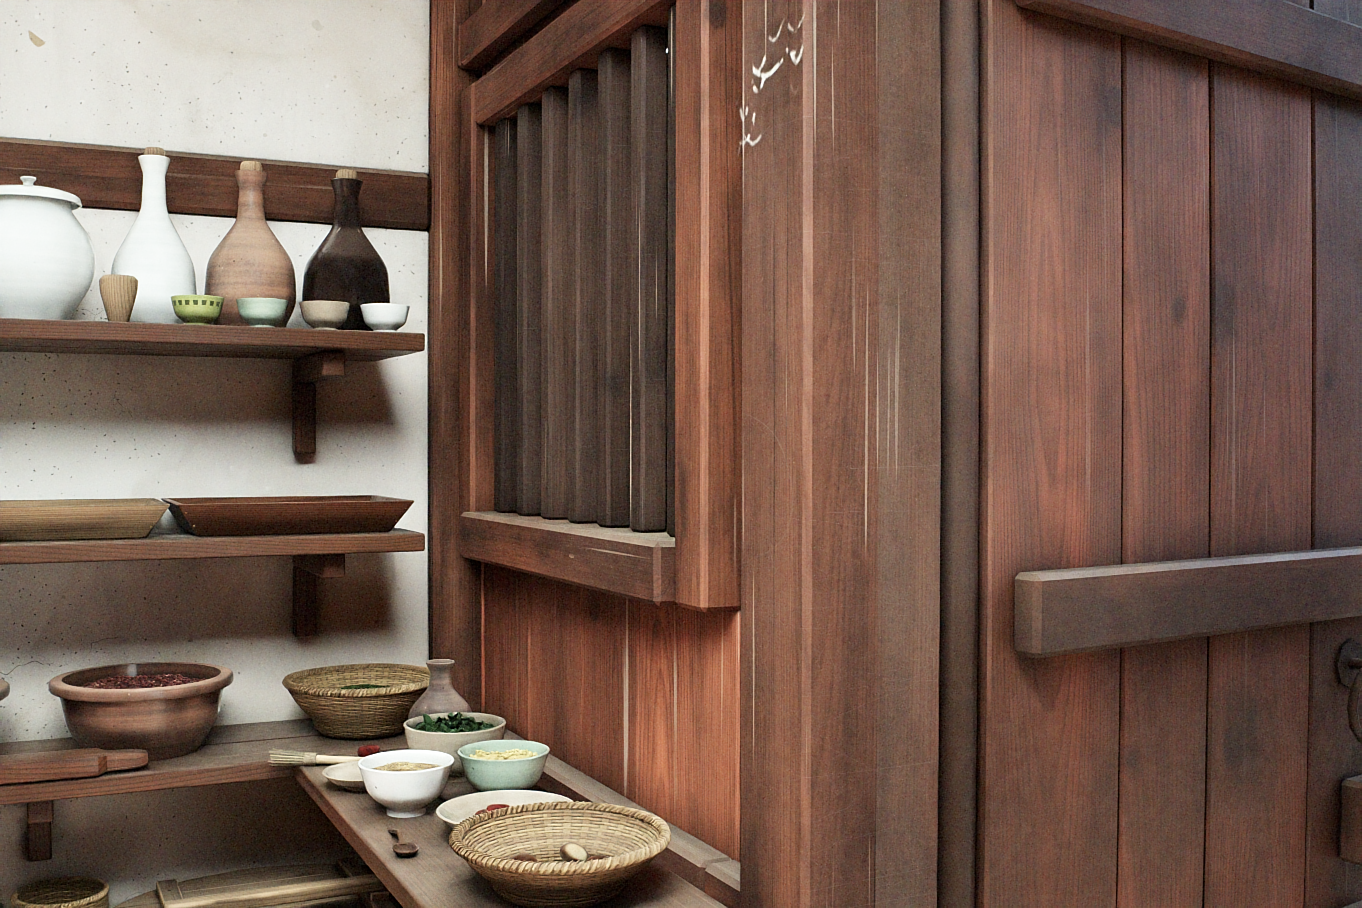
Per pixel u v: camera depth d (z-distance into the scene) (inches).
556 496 72.04
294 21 80.14
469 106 81.15
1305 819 60.73
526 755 61.84
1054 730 51.37
